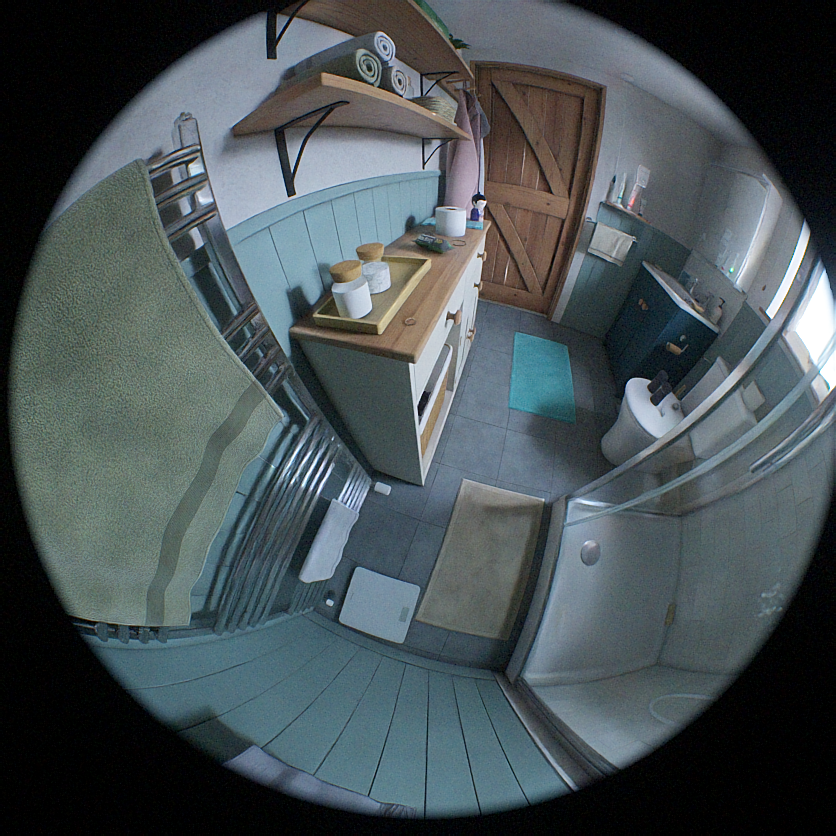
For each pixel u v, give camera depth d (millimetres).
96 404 63
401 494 1075
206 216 131
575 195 1011
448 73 296
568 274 1467
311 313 455
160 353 133
